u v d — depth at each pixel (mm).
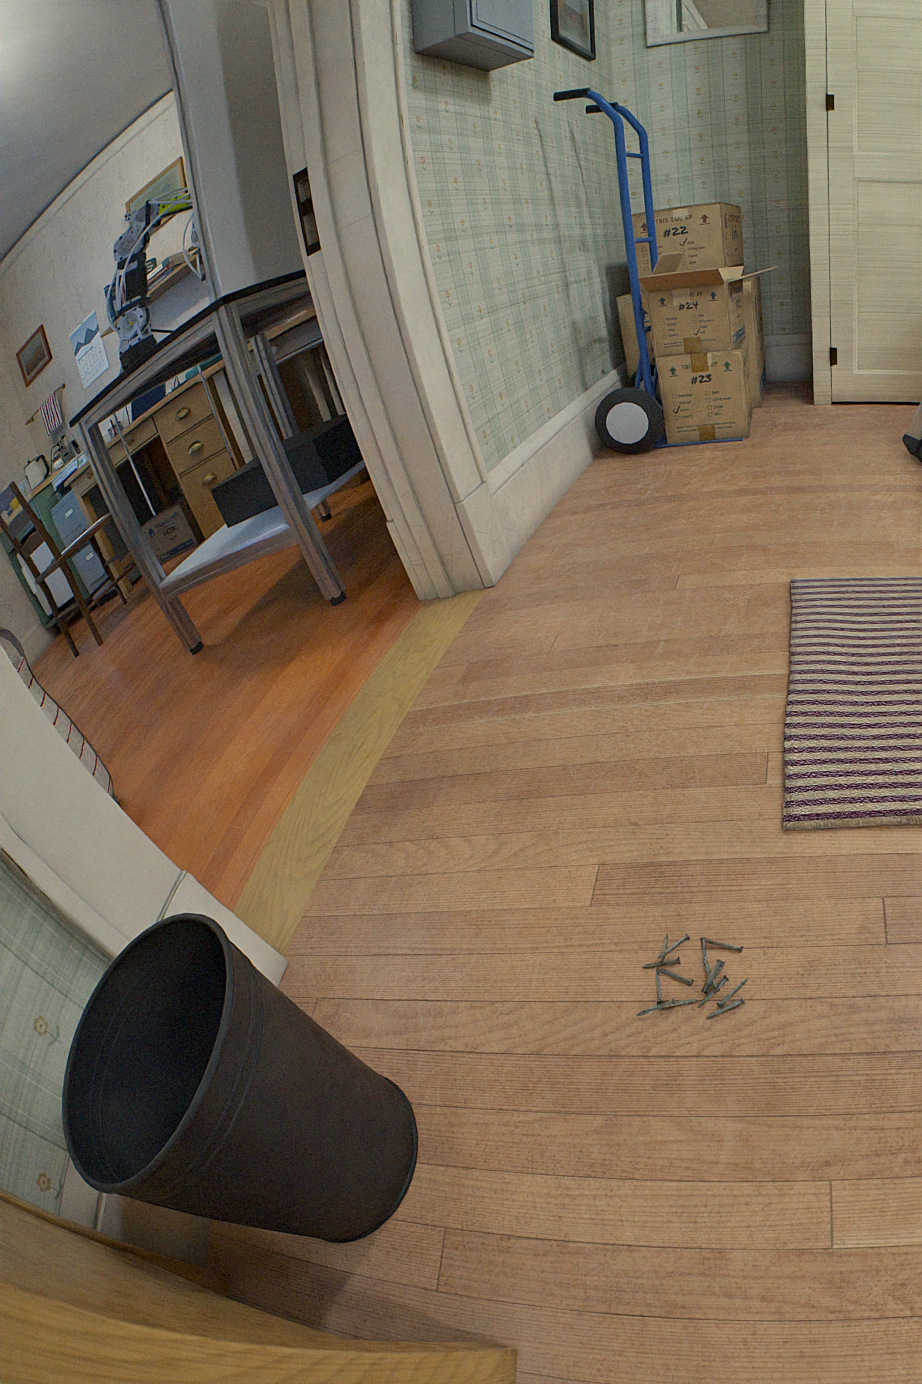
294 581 1291
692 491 1339
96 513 1385
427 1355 308
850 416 1721
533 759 801
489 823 738
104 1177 242
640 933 646
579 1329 435
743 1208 496
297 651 1048
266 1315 298
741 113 1158
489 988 609
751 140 1260
